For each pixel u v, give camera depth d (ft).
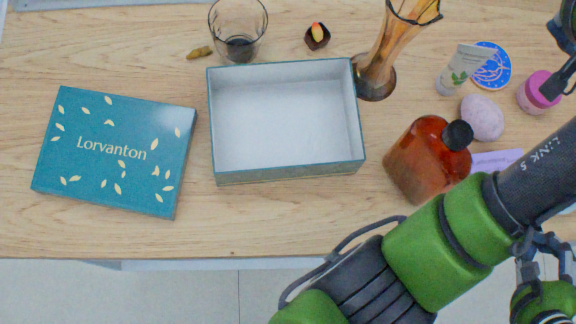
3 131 2.497
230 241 2.400
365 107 2.591
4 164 2.454
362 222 2.442
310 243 2.409
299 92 2.585
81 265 5.148
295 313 1.372
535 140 2.580
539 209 1.253
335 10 2.728
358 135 2.333
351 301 1.439
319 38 2.590
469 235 1.328
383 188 2.488
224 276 5.176
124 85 2.579
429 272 1.386
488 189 1.327
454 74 2.409
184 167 2.439
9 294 5.038
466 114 2.469
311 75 2.535
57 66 2.596
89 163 2.375
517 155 2.348
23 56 2.605
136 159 2.388
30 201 2.412
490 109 2.406
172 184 2.364
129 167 2.377
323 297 1.433
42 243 2.363
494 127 2.402
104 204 2.333
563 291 1.928
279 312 1.421
